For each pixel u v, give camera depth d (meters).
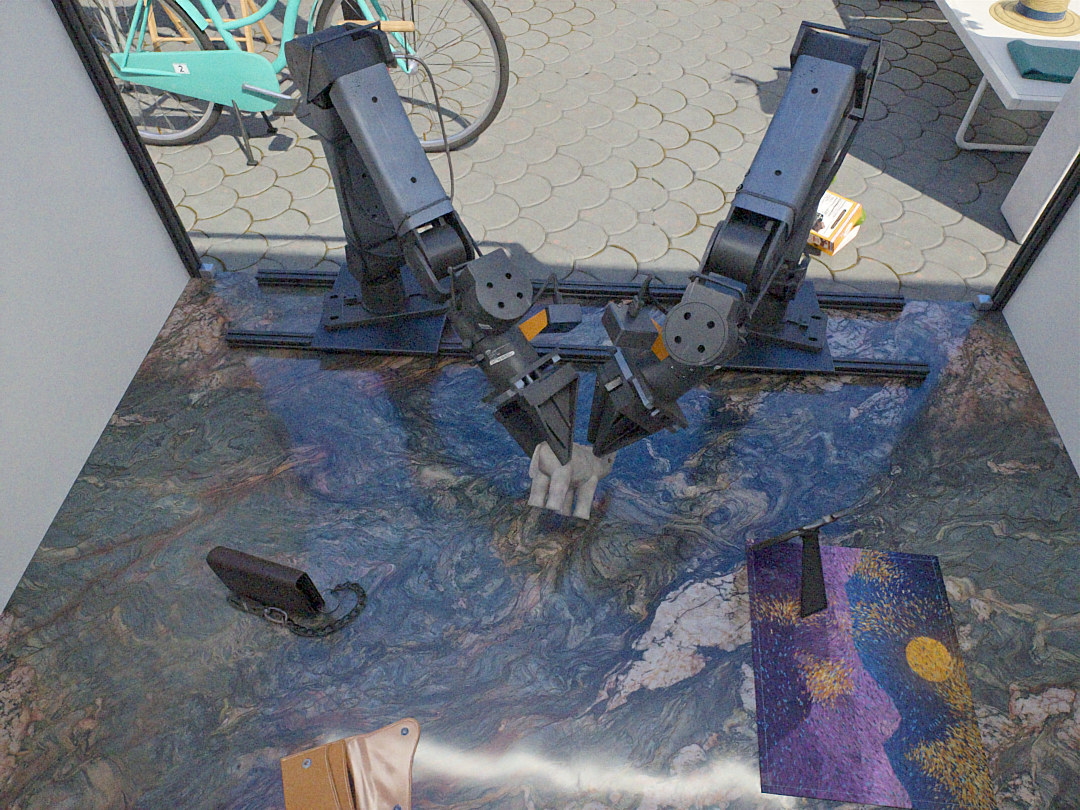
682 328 0.638
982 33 2.557
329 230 2.406
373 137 0.743
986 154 2.639
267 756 0.713
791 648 0.771
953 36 3.267
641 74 3.060
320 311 1.123
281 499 0.905
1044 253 0.996
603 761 0.706
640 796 0.685
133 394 1.021
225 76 2.468
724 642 0.779
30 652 0.783
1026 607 0.796
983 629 0.781
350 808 0.668
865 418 0.971
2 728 0.731
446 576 0.835
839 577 0.822
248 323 1.109
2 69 0.772
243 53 2.401
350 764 0.704
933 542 0.850
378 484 0.917
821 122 0.685
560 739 0.720
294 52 0.760
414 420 0.982
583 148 2.696
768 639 0.777
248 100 2.533
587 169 2.607
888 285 2.186
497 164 2.638
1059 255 0.963
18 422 0.826
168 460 0.946
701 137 2.732
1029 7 2.584
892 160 2.618
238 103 2.546
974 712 0.723
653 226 2.388
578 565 0.841
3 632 0.798
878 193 2.489
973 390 0.999
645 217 2.419
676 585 0.823
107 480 0.928
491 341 0.769
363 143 0.745
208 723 0.734
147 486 0.921
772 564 0.834
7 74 0.779
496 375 0.778
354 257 0.967
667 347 0.645
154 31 3.095
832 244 2.184
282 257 2.321
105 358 0.977
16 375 0.820
